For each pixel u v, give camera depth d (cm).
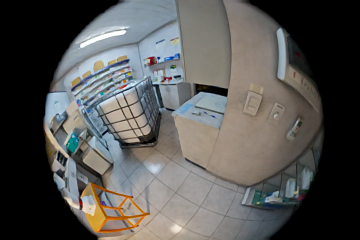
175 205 77.2
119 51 147.6
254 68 20.5
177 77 195.9
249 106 31.6
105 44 70.3
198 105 78.1
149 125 138.8
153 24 88.0
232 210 58.2
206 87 417.6
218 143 63.0
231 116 43.1
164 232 41.4
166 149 150.8
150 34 139.9
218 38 21.5
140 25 72.6
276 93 18.9
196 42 28.3
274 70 13.8
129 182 99.5
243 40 14.3
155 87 222.7
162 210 70.5
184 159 132.9
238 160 60.2
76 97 79.0
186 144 95.3
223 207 65.9
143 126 122.4
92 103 142.0
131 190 89.1
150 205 74.8
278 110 21.4
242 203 59.0
